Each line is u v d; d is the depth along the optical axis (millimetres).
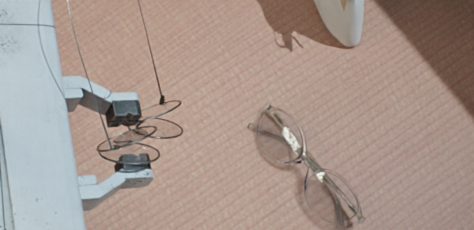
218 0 1047
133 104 647
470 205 976
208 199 978
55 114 617
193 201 978
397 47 1030
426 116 1005
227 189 982
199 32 1035
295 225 970
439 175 986
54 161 605
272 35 1034
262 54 1027
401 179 984
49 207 593
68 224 593
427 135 999
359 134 999
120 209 975
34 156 602
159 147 995
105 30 1036
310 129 1001
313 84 1017
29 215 588
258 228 969
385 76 1019
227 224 970
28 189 593
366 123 1003
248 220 972
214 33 1035
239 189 982
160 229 969
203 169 988
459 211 974
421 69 1022
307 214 973
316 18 1040
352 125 1003
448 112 1007
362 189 981
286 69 1022
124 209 975
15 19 633
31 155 602
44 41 633
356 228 969
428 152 993
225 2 1046
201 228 969
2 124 604
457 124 1003
